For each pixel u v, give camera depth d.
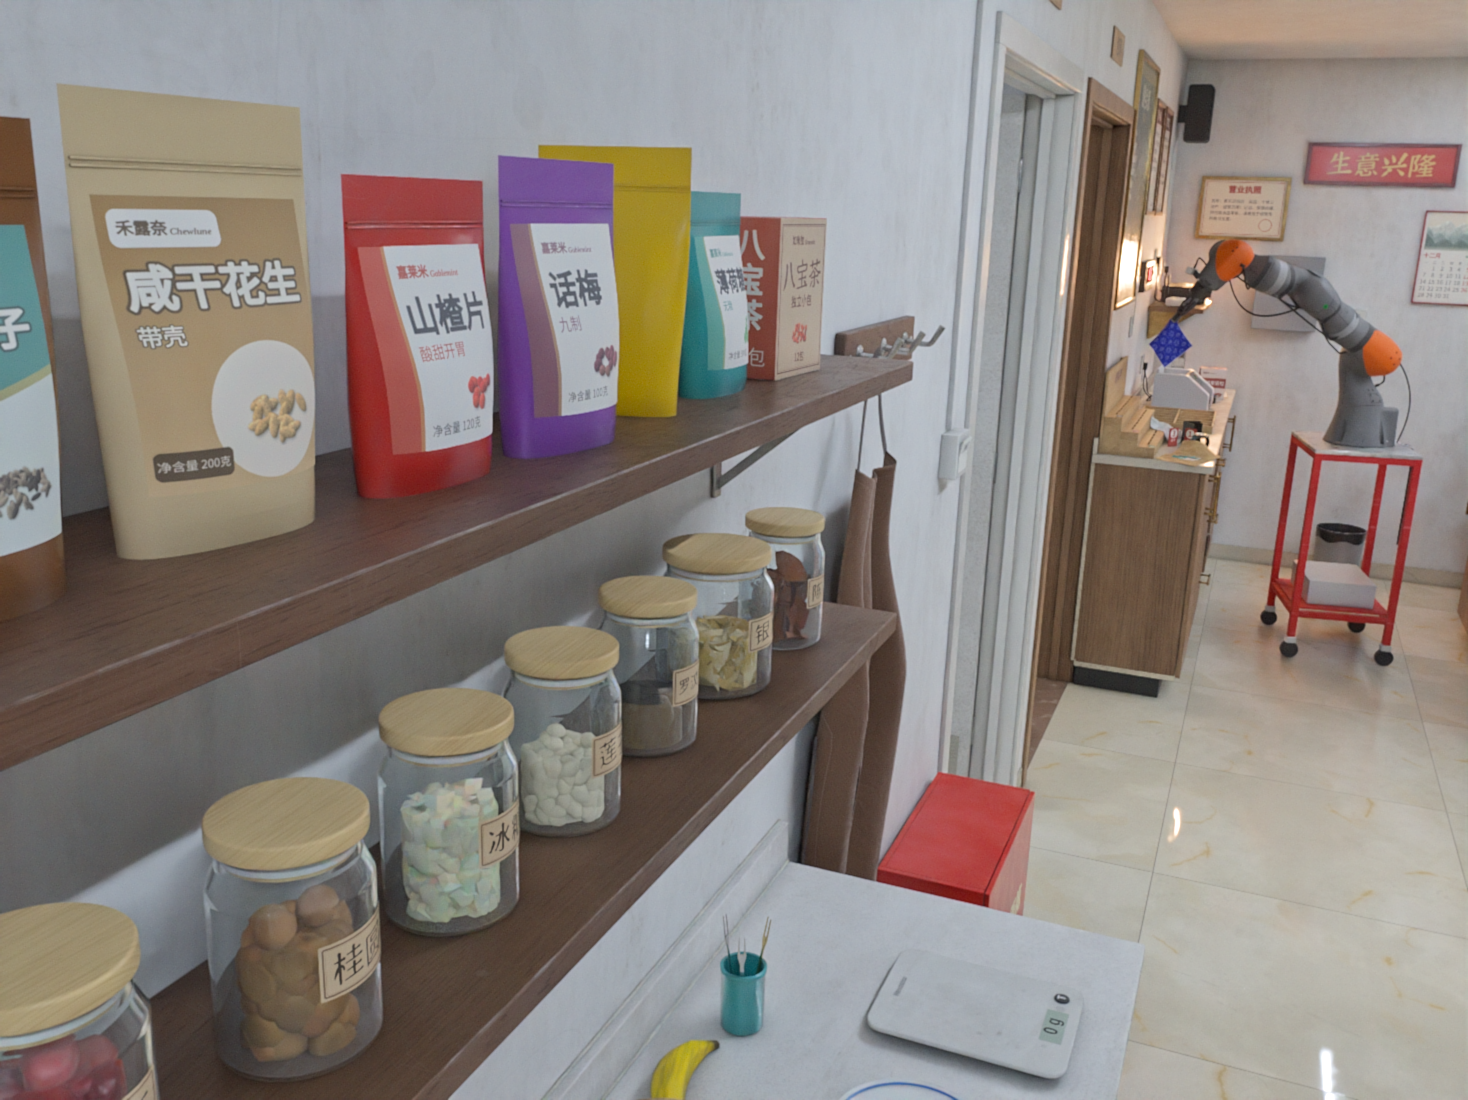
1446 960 3.156
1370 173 6.128
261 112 0.600
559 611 1.131
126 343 0.545
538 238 0.802
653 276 0.963
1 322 0.480
